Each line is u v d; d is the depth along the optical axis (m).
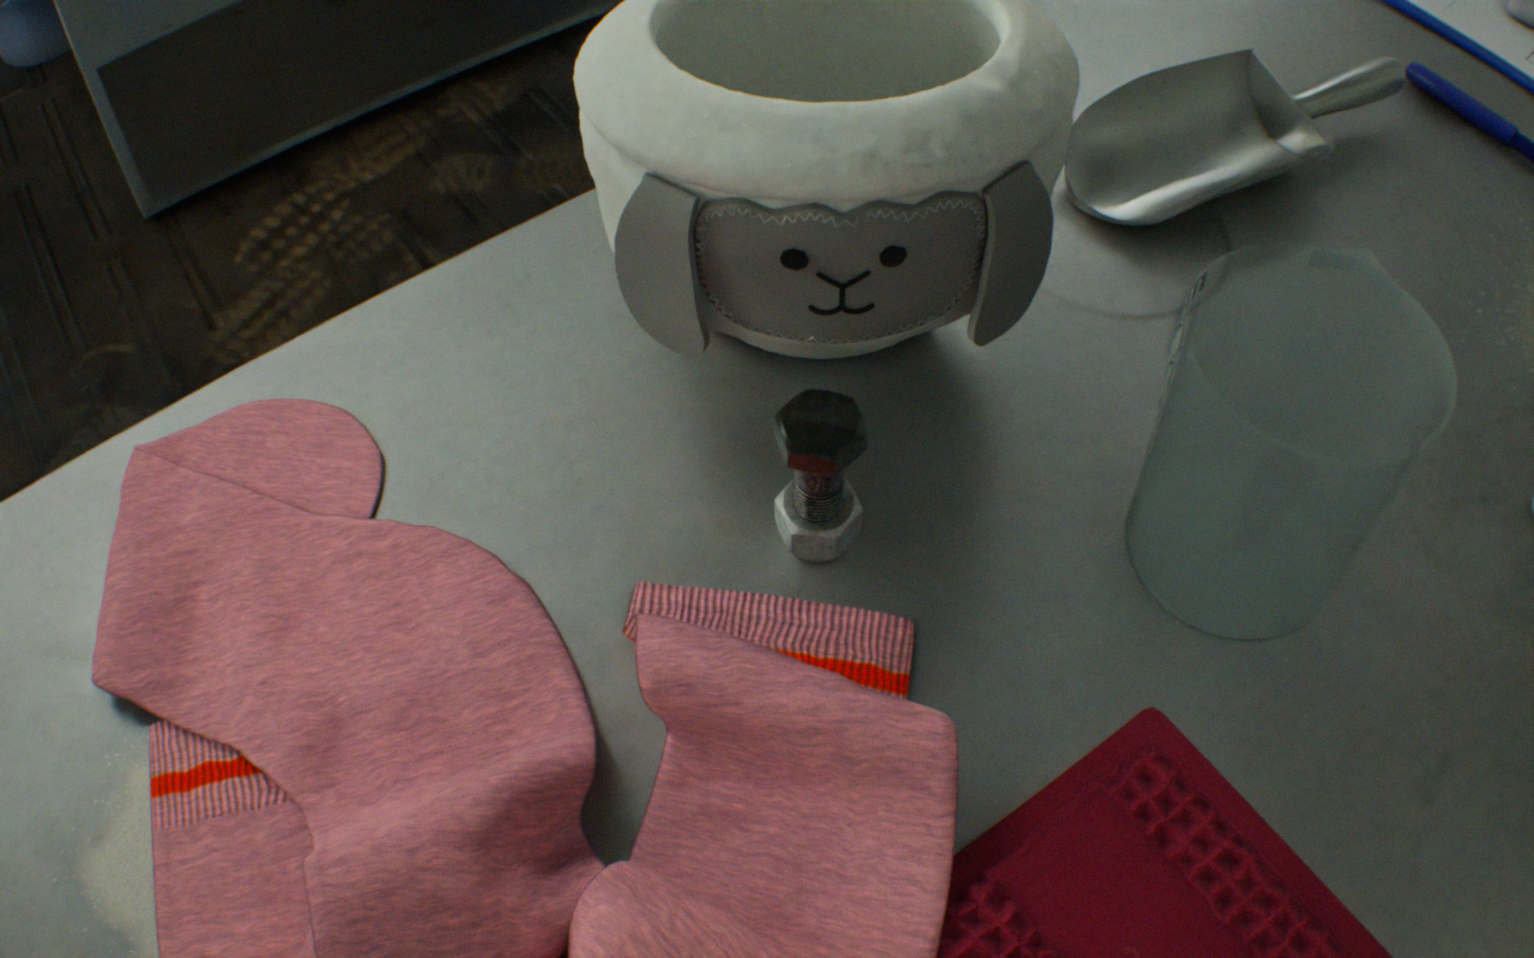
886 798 0.321
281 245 1.708
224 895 0.315
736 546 0.383
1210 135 0.487
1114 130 0.478
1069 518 0.388
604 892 0.301
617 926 0.292
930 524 0.387
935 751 0.318
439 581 0.374
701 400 0.416
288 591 0.368
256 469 0.399
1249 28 0.544
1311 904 0.311
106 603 0.359
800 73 0.427
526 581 0.377
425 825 0.300
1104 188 0.473
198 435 0.407
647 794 0.337
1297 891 0.313
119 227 1.746
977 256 0.357
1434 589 0.370
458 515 0.391
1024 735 0.346
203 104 1.671
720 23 0.405
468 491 0.396
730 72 0.420
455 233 1.711
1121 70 0.522
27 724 0.346
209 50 1.619
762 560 0.380
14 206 1.791
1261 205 0.472
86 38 1.487
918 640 0.364
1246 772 0.337
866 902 0.314
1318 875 0.318
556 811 0.322
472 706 0.350
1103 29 0.540
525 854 0.314
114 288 1.670
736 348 0.429
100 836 0.327
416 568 0.376
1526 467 0.397
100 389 1.560
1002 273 0.363
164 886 0.315
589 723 0.346
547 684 0.354
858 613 0.367
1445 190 0.481
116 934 0.310
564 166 1.788
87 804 0.332
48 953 0.305
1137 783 0.333
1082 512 0.389
